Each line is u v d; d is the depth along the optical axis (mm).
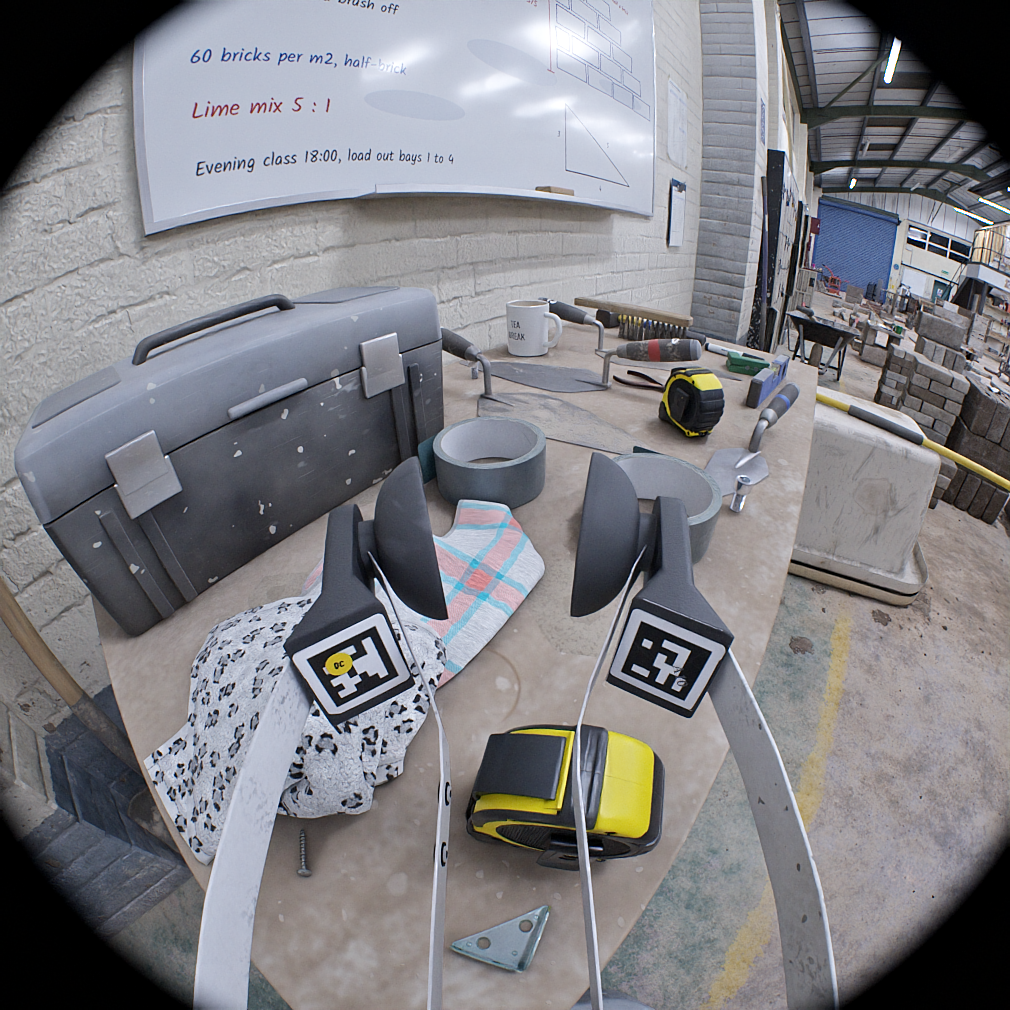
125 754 421
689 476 359
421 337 398
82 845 333
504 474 365
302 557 339
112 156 282
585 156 1041
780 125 2840
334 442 365
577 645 267
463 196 784
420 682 227
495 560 308
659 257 1736
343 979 104
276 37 340
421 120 620
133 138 289
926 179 8887
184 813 154
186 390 240
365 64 474
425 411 445
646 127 1235
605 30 835
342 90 477
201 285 485
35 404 334
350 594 73
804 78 4303
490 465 363
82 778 430
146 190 340
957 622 1010
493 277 983
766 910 519
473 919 136
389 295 363
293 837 161
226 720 185
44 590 395
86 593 461
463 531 355
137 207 351
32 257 258
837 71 3710
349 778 160
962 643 936
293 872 146
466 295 938
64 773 385
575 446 484
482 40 600
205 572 297
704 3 1158
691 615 68
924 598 1130
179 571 271
